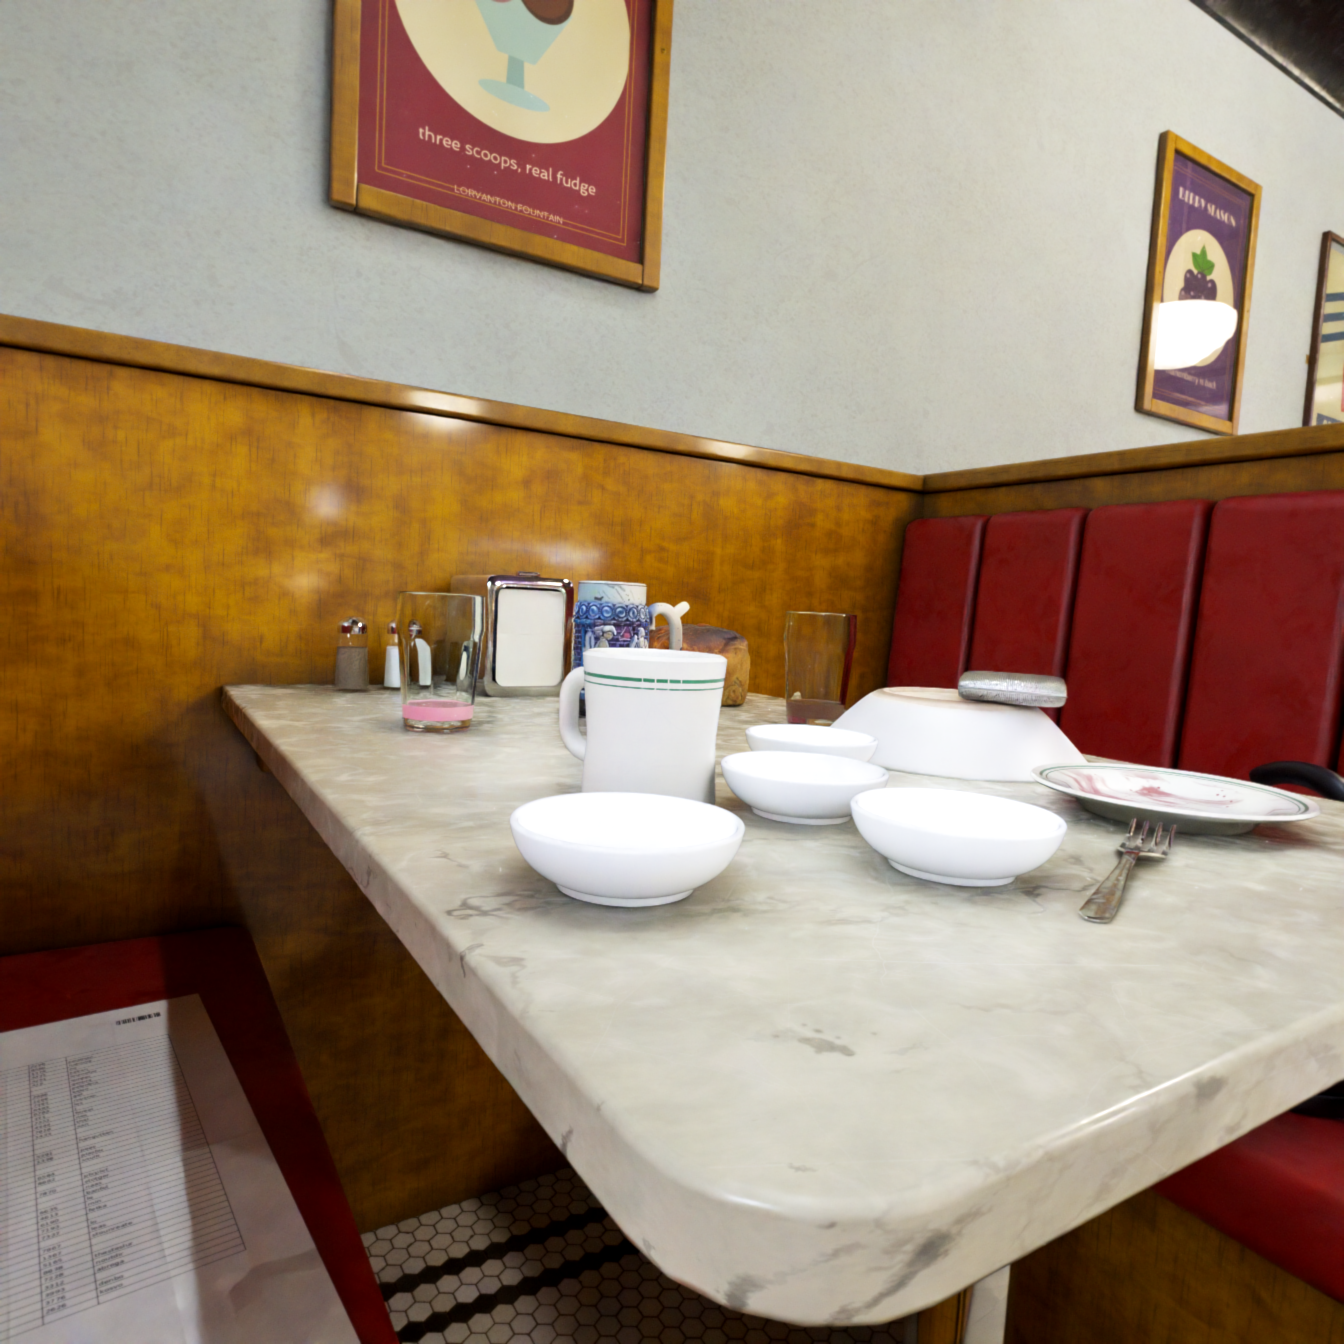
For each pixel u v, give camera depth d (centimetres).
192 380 98.9
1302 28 208.6
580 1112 22.3
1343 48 215.9
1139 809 51.1
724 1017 26.0
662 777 48.8
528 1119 130.4
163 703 100.3
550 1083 23.9
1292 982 30.9
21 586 92.4
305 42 103.3
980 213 165.5
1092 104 179.7
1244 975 31.3
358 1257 54.1
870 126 149.5
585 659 50.7
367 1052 116.6
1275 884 43.0
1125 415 195.7
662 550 133.5
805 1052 24.2
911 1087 22.7
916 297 158.8
